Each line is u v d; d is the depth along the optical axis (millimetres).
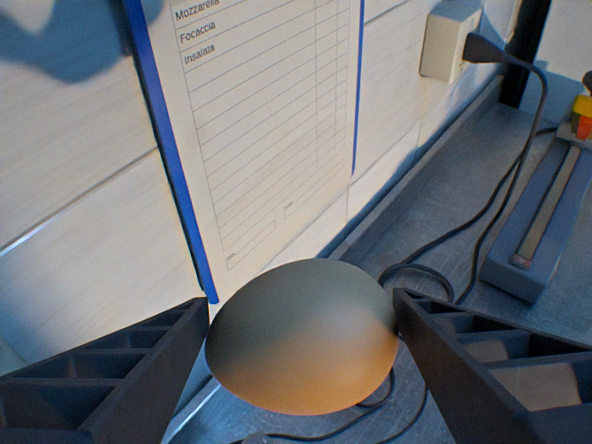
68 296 273
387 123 563
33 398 72
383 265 619
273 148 359
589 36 756
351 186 559
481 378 67
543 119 872
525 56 1134
